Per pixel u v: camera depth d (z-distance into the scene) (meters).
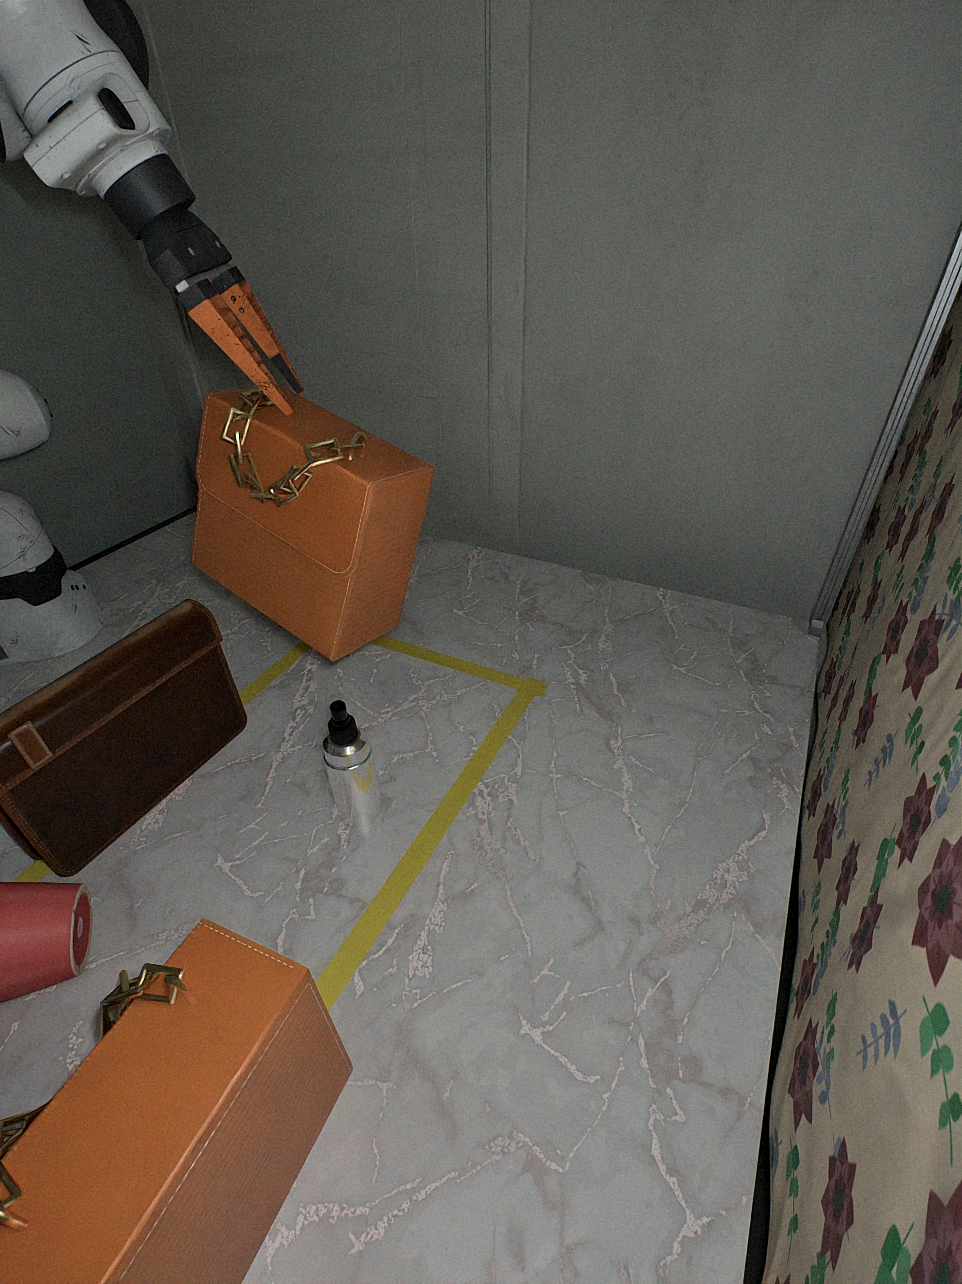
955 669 0.373
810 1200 0.360
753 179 0.821
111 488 1.565
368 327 1.230
